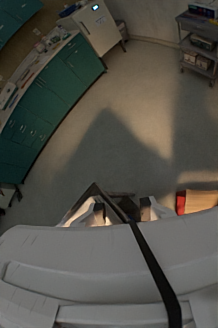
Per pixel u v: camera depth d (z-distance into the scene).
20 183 2.268
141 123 1.511
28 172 2.321
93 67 1.682
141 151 1.458
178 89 1.356
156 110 1.451
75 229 0.087
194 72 1.272
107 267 0.055
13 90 1.349
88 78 1.779
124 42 1.873
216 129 1.104
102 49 1.544
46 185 2.032
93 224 0.121
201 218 0.070
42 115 1.731
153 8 0.931
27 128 1.696
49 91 1.549
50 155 2.106
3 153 1.643
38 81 1.349
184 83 1.326
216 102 1.119
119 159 1.559
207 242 0.052
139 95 1.582
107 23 1.226
